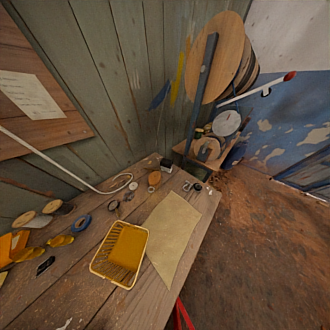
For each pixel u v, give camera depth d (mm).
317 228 1055
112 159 573
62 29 249
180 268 295
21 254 269
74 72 300
